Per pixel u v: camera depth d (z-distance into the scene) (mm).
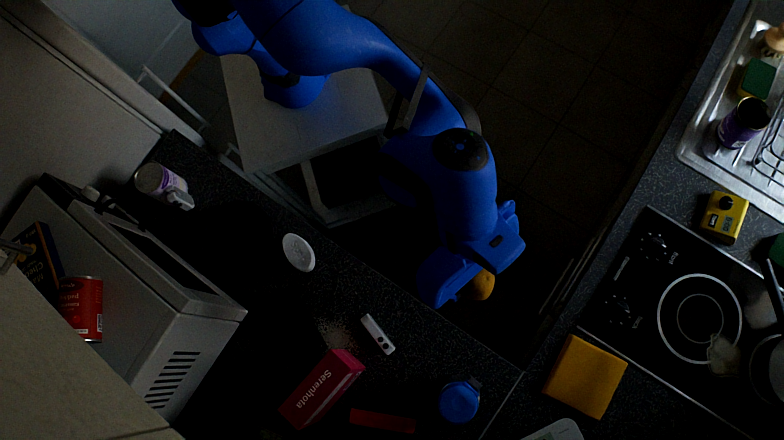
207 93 2330
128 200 1200
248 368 1055
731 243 983
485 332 1891
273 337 1048
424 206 693
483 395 984
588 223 1950
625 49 2128
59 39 868
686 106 1088
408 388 1005
